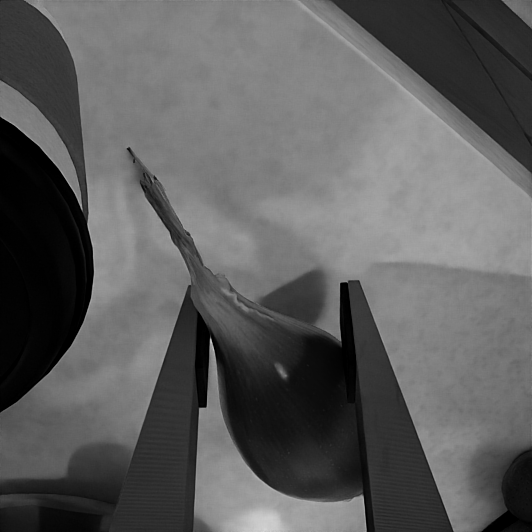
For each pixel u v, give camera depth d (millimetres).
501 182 297
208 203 294
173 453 243
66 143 201
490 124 473
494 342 326
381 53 293
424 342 324
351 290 290
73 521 335
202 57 272
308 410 281
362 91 280
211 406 330
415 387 332
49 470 340
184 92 277
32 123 189
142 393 326
